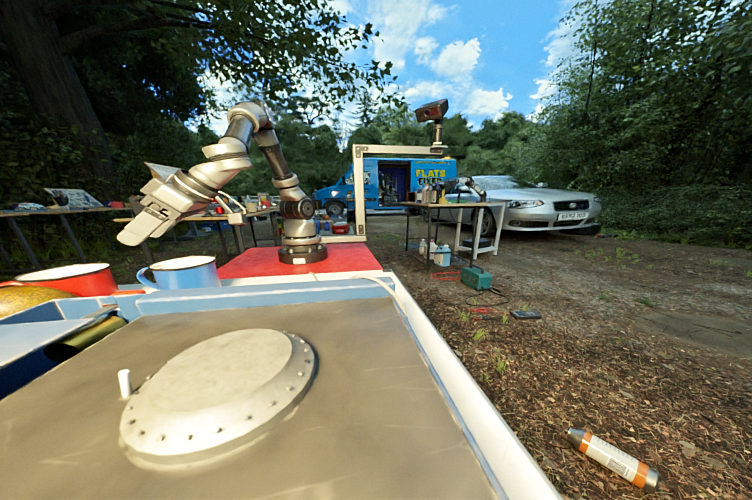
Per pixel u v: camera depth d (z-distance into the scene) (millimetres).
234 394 112
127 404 126
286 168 694
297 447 104
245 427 105
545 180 10366
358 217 866
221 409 106
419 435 109
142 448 97
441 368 239
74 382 142
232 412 107
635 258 2710
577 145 6806
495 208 4005
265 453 102
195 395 111
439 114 733
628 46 5308
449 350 267
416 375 146
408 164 10048
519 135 42602
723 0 4528
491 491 88
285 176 698
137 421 105
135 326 203
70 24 5395
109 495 88
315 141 33292
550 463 684
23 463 98
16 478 93
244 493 88
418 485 90
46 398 130
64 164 3498
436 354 260
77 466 97
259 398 114
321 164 33670
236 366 129
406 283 2112
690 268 2496
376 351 168
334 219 6875
